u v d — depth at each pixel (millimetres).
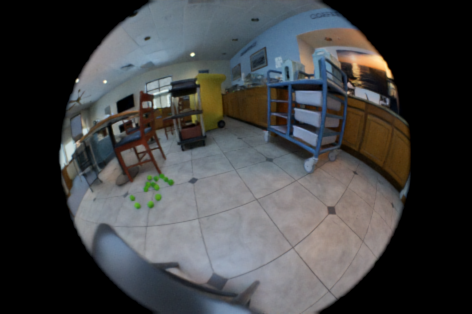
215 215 609
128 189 750
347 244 232
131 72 1922
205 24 1118
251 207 652
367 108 574
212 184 869
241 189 804
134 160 1355
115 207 504
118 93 2330
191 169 1077
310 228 441
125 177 879
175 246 397
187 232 491
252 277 270
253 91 2024
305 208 574
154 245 365
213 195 762
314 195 651
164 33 954
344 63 753
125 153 1729
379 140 484
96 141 917
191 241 443
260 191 770
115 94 2246
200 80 1823
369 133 647
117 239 66
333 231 361
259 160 1161
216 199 727
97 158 1024
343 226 352
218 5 514
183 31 1177
